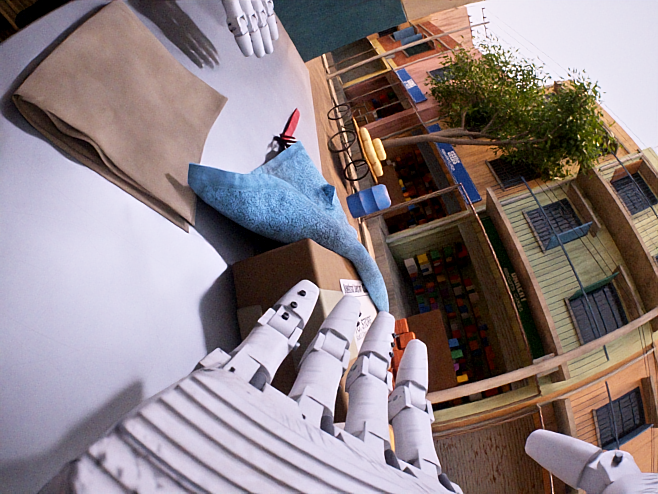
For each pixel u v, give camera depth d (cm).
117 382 9.1
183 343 13.3
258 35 23.3
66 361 7.4
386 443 6.9
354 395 9.0
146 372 10.6
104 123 10.8
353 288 22.6
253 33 22.7
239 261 18.9
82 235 9.7
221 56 26.7
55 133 8.8
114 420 8.2
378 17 74.9
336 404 14.6
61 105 8.4
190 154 17.6
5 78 6.2
